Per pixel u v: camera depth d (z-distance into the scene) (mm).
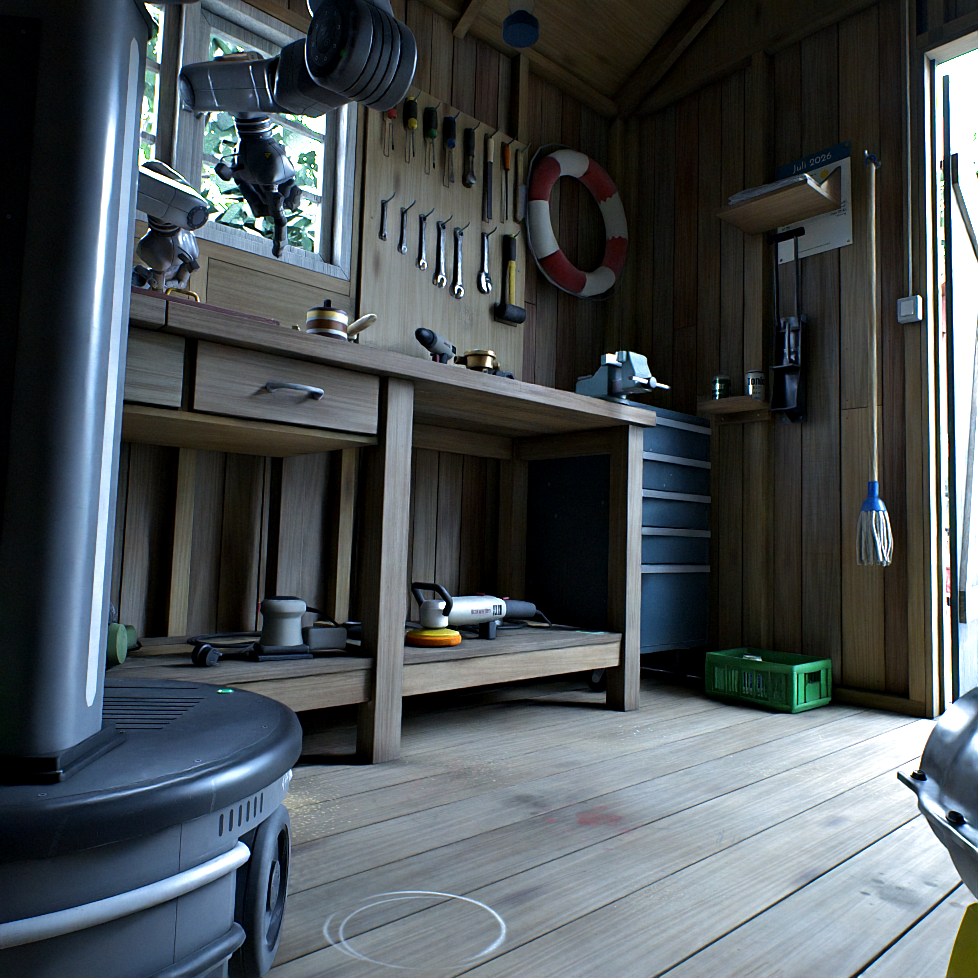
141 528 1876
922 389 2245
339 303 2229
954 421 2312
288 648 1533
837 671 2416
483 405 1964
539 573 2576
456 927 927
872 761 1714
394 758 1609
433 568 2490
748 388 2596
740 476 2723
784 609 2564
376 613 1603
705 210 2917
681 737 1876
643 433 2479
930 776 683
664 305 3030
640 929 933
